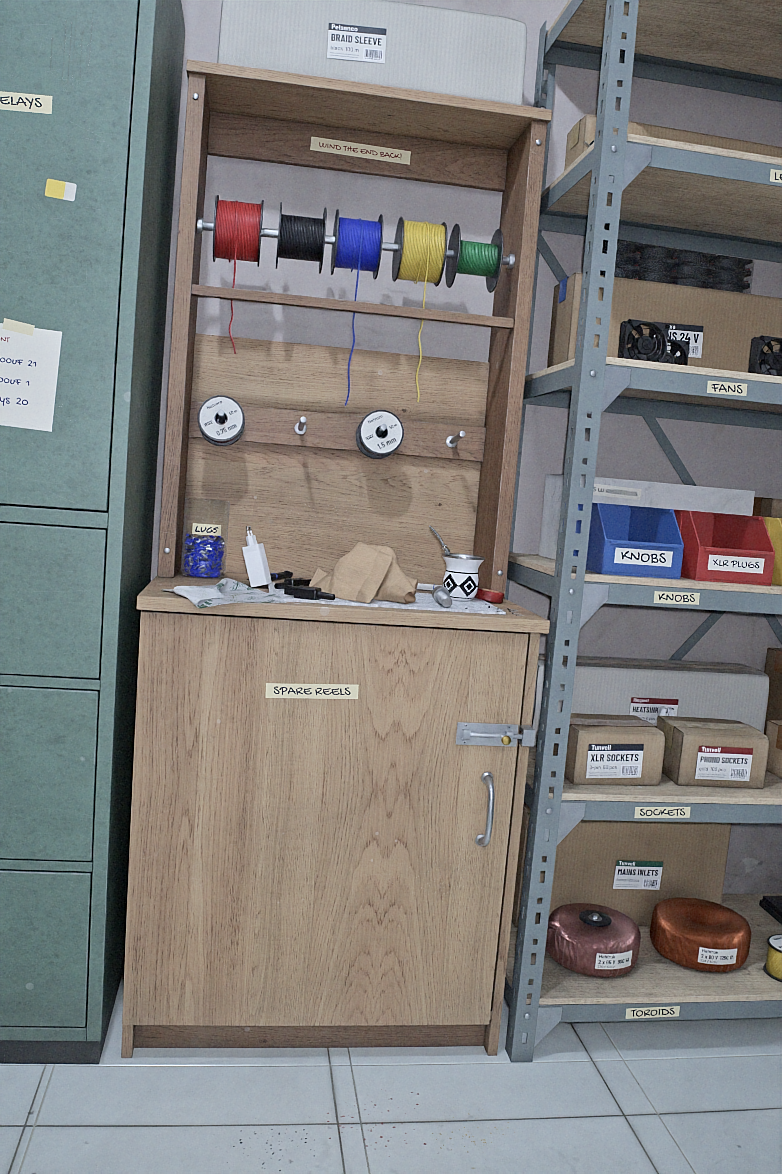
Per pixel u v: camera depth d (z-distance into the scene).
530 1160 1.471
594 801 1.701
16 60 1.412
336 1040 1.735
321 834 1.631
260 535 2.007
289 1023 1.662
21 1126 1.449
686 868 2.067
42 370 1.469
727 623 2.214
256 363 1.965
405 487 2.039
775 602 1.708
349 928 1.658
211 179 1.938
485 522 1.984
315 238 1.796
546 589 1.733
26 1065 1.604
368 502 2.032
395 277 1.855
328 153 1.935
